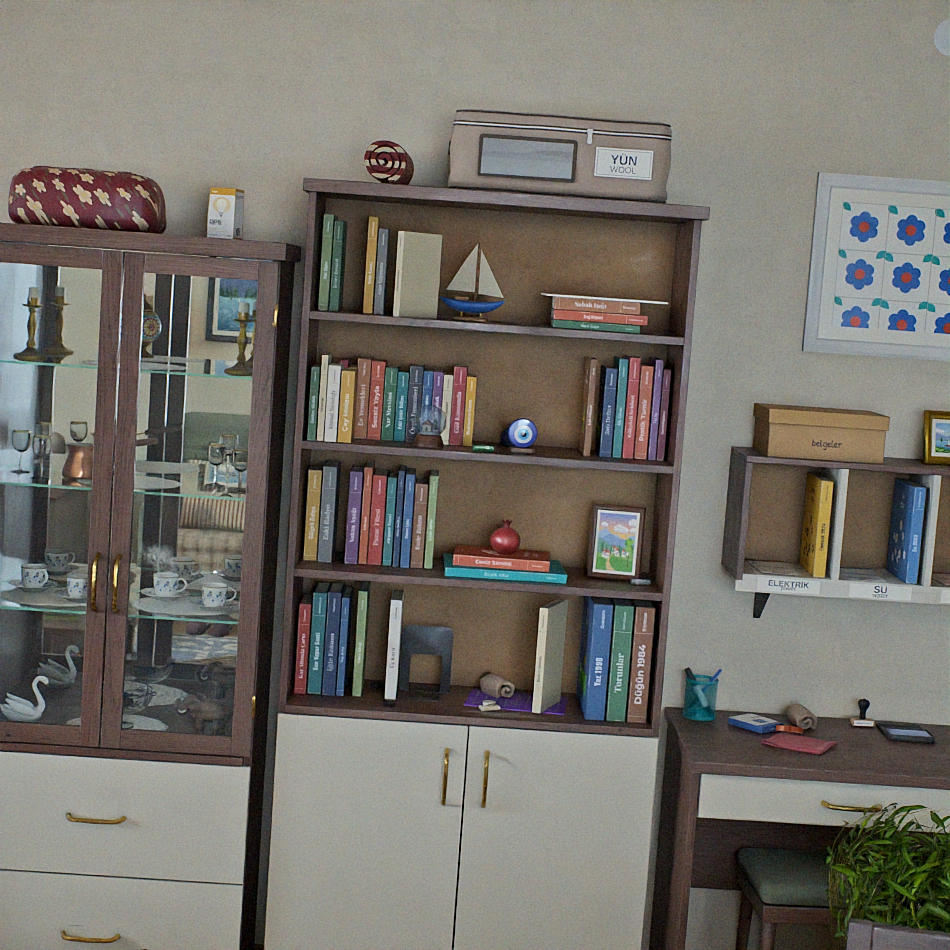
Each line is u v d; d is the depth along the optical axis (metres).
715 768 4.009
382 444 4.179
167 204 4.384
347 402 4.140
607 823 4.216
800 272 4.427
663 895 4.380
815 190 4.405
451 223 4.375
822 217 4.395
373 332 4.402
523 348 4.412
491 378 4.419
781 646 4.531
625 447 4.252
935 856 3.708
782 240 4.417
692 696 4.541
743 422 4.466
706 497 4.485
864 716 4.445
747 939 4.418
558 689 4.375
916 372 4.459
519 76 4.363
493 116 4.066
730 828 4.533
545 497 4.454
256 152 4.374
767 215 4.410
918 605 4.524
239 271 4.010
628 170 4.070
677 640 4.525
